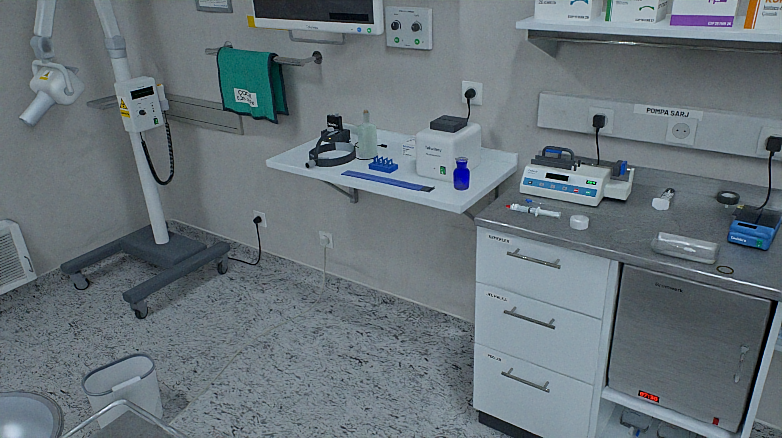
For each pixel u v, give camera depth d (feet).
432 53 7.804
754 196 6.289
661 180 6.746
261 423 7.925
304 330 9.681
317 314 10.061
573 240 5.779
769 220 5.680
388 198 9.184
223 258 11.183
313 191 10.058
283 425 7.877
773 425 7.173
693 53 6.144
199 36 10.161
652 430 7.033
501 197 6.718
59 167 10.790
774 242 5.608
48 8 8.679
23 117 8.743
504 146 7.734
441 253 9.012
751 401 5.540
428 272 9.306
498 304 6.656
